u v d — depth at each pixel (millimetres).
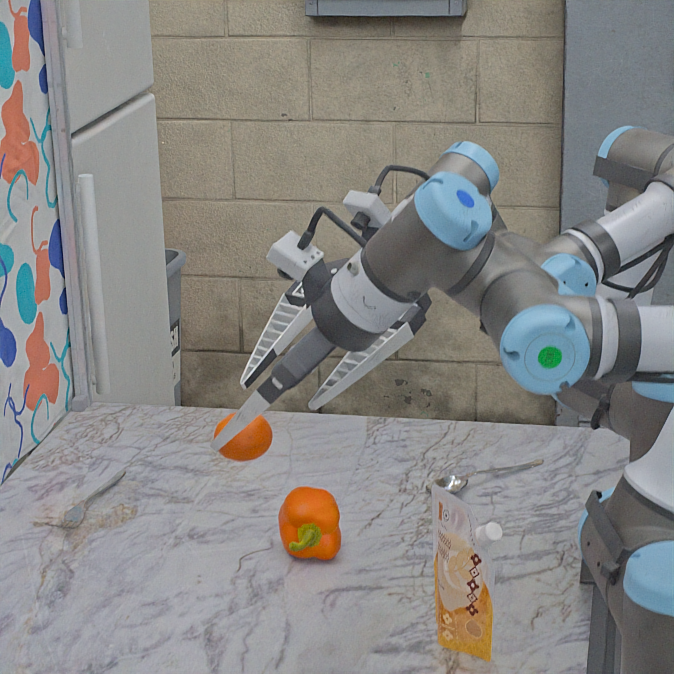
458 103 3625
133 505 1888
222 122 3757
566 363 1099
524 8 3521
